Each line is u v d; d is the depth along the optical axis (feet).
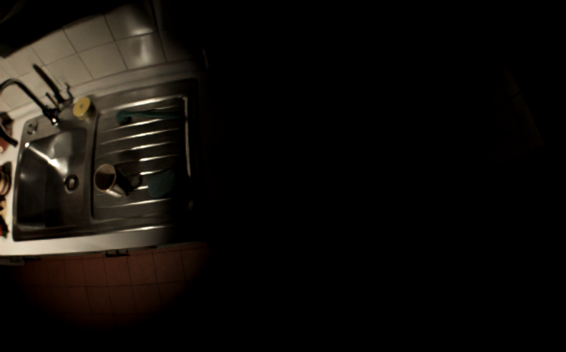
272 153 2.128
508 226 1.681
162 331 4.175
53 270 3.848
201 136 2.452
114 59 2.073
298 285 5.058
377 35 2.650
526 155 1.438
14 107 1.817
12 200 1.706
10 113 1.806
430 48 2.291
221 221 2.263
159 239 2.092
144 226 2.080
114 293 4.158
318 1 2.065
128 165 2.223
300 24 2.365
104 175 1.978
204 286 4.675
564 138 1.031
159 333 4.145
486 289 1.904
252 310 4.723
